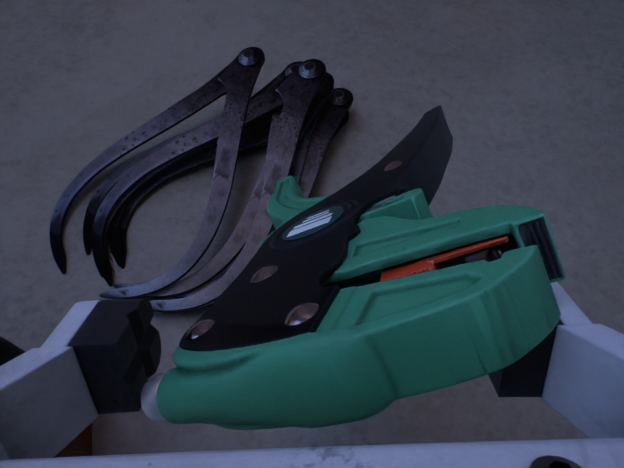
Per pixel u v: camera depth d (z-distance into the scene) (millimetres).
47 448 87
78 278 309
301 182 333
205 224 305
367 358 73
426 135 174
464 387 278
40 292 303
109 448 257
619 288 313
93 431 261
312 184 332
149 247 322
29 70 411
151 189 341
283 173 313
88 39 434
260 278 110
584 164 369
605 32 455
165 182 351
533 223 83
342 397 74
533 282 72
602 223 340
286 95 340
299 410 78
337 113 362
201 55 427
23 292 303
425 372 74
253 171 359
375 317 77
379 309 79
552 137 383
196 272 298
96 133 375
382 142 377
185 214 337
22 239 323
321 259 105
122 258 315
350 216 125
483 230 87
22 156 361
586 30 456
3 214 334
